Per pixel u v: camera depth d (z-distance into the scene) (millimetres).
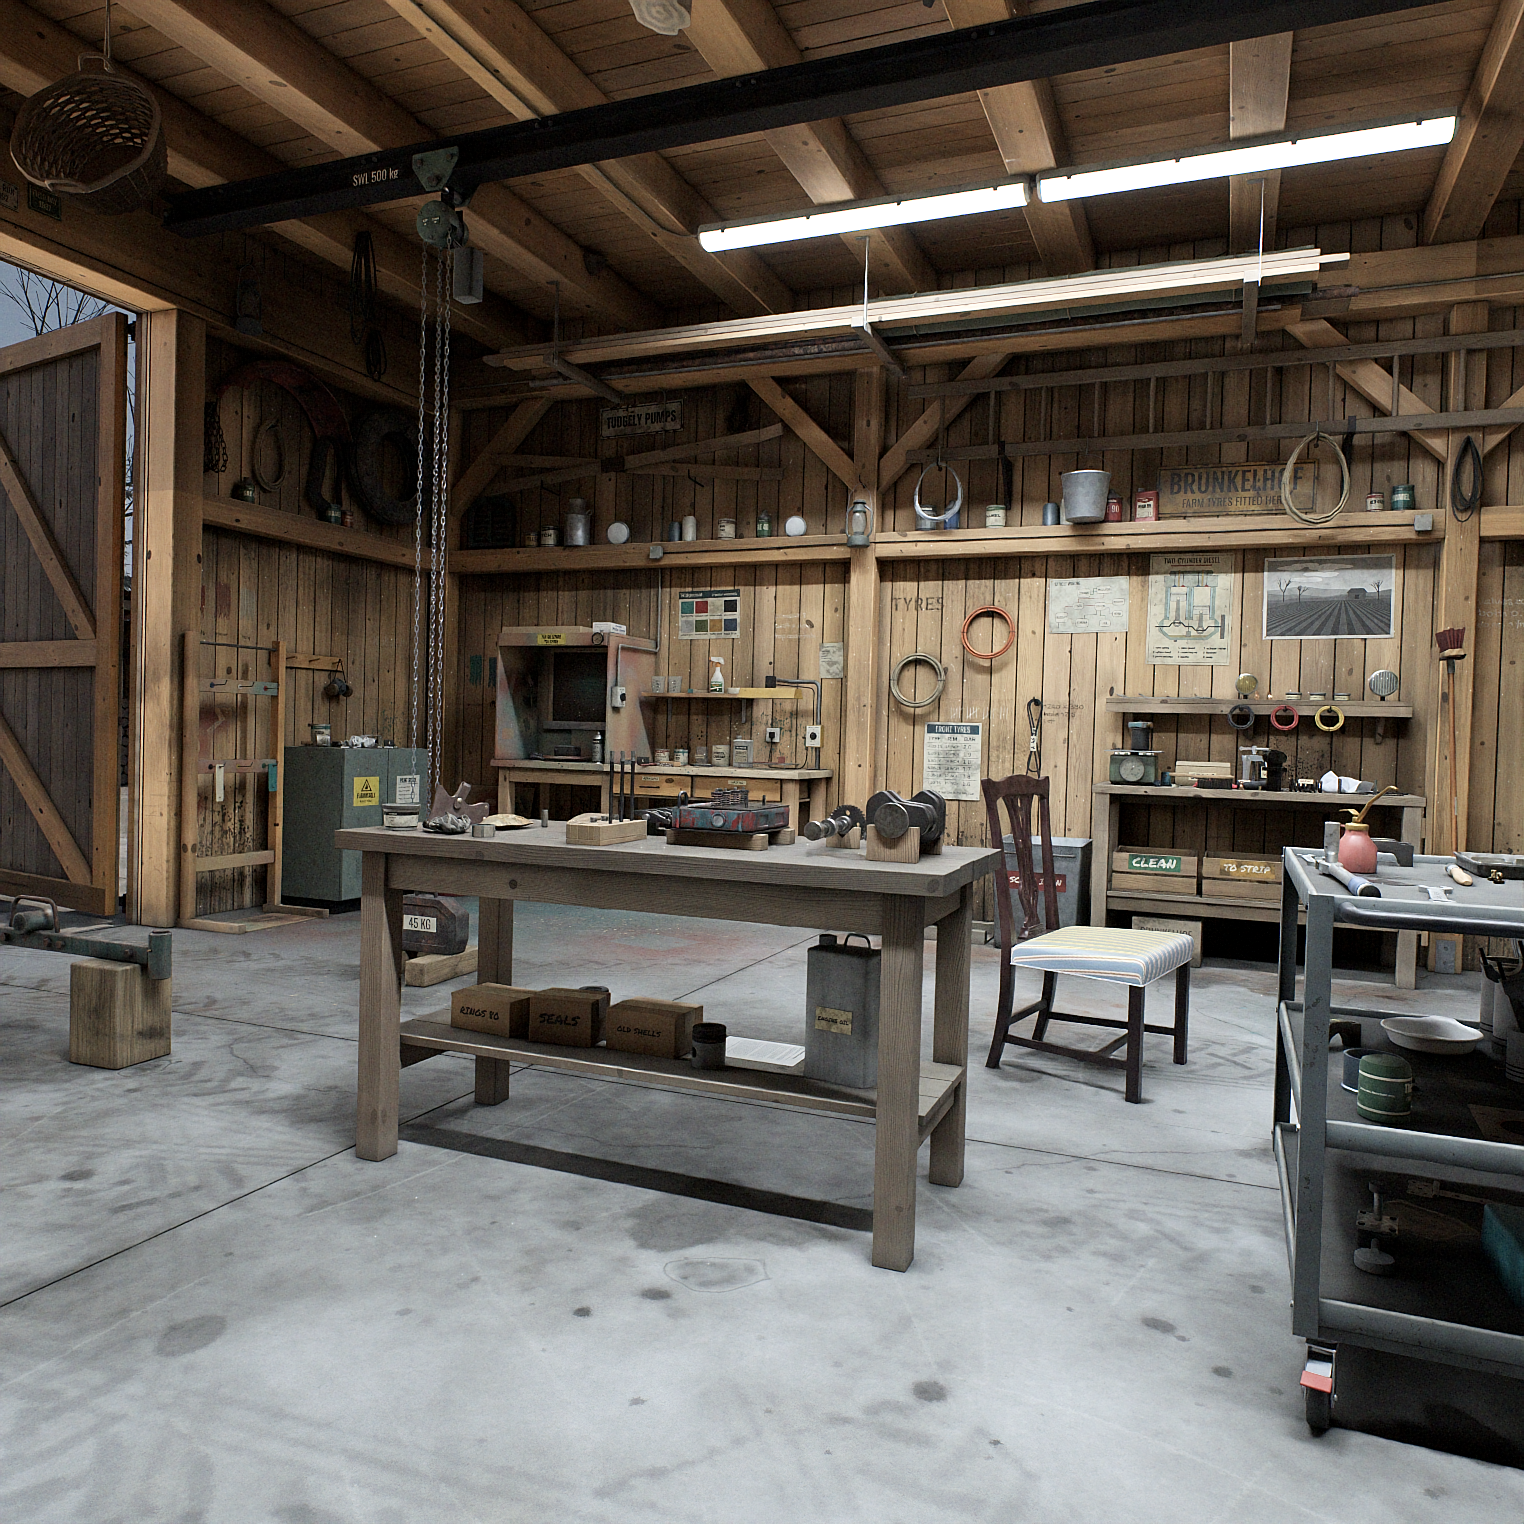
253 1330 1976
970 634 6487
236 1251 2268
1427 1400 1863
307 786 6323
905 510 6624
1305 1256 1770
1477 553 5427
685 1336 1996
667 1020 2668
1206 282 5005
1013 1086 3497
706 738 7122
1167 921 5507
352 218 5869
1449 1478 1664
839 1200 2600
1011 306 5338
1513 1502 1614
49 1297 2069
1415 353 5485
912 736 6620
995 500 6427
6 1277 2138
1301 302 5194
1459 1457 1714
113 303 5624
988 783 3632
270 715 6271
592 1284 2174
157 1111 3062
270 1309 2049
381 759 6494
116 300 5580
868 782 6598
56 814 6179
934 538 6422
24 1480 1573
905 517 6625
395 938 2778
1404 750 5671
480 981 3198
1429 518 5462
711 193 5633
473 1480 1599
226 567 6211
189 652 5727
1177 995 3797
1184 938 3742
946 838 6550
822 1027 2532
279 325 6238
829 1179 2722
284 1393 1794
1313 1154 1765
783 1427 1742
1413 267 5463
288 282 6288
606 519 7376
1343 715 5571
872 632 6572
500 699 7035
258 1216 2431
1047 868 3999
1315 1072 1763
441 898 4806
